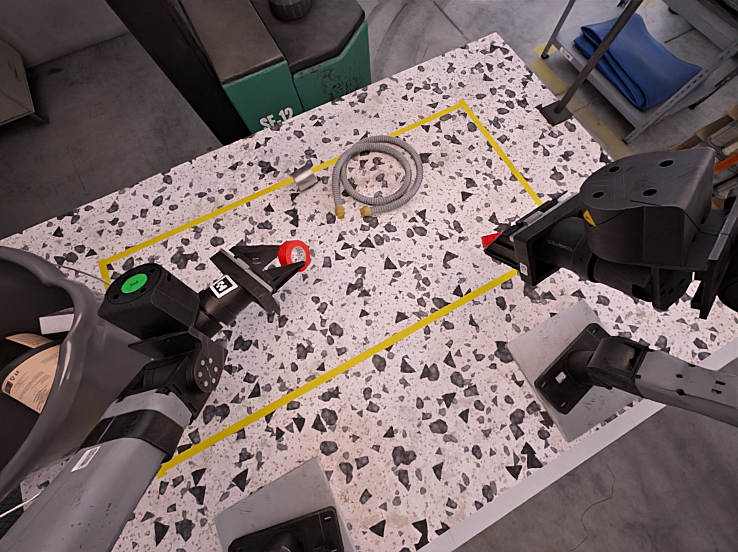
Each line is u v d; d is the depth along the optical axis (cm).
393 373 52.1
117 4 49.7
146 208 62.4
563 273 57.2
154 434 23.1
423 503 46.4
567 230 27.3
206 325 34.2
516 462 47.9
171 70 61.6
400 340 53.8
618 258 20.7
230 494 47.0
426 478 47.4
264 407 50.7
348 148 66.3
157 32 55.3
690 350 52.7
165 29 55.5
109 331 37.8
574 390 49.3
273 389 51.6
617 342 39.9
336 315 55.3
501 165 64.6
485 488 46.9
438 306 55.6
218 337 54.3
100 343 35.6
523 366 51.4
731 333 53.5
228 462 48.4
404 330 54.3
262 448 48.9
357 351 53.3
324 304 55.9
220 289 35.6
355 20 74.6
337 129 67.9
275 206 62.2
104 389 36.1
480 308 55.4
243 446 49.0
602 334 51.9
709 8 111.4
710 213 19.2
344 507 46.3
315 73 74.6
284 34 73.2
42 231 61.1
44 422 28.3
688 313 54.7
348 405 50.7
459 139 66.7
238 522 45.2
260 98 73.1
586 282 56.6
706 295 18.8
